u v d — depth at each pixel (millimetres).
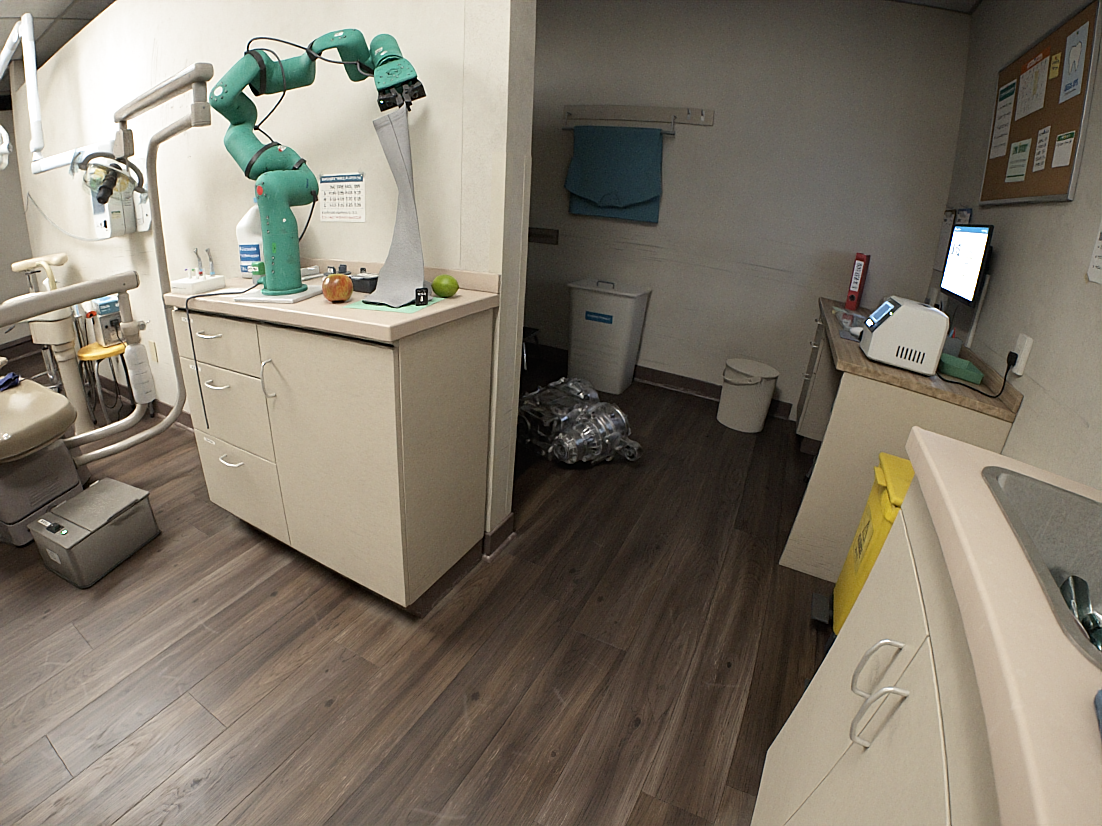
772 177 2452
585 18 2560
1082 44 679
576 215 3172
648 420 2837
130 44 1748
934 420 1275
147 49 1703
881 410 1364
